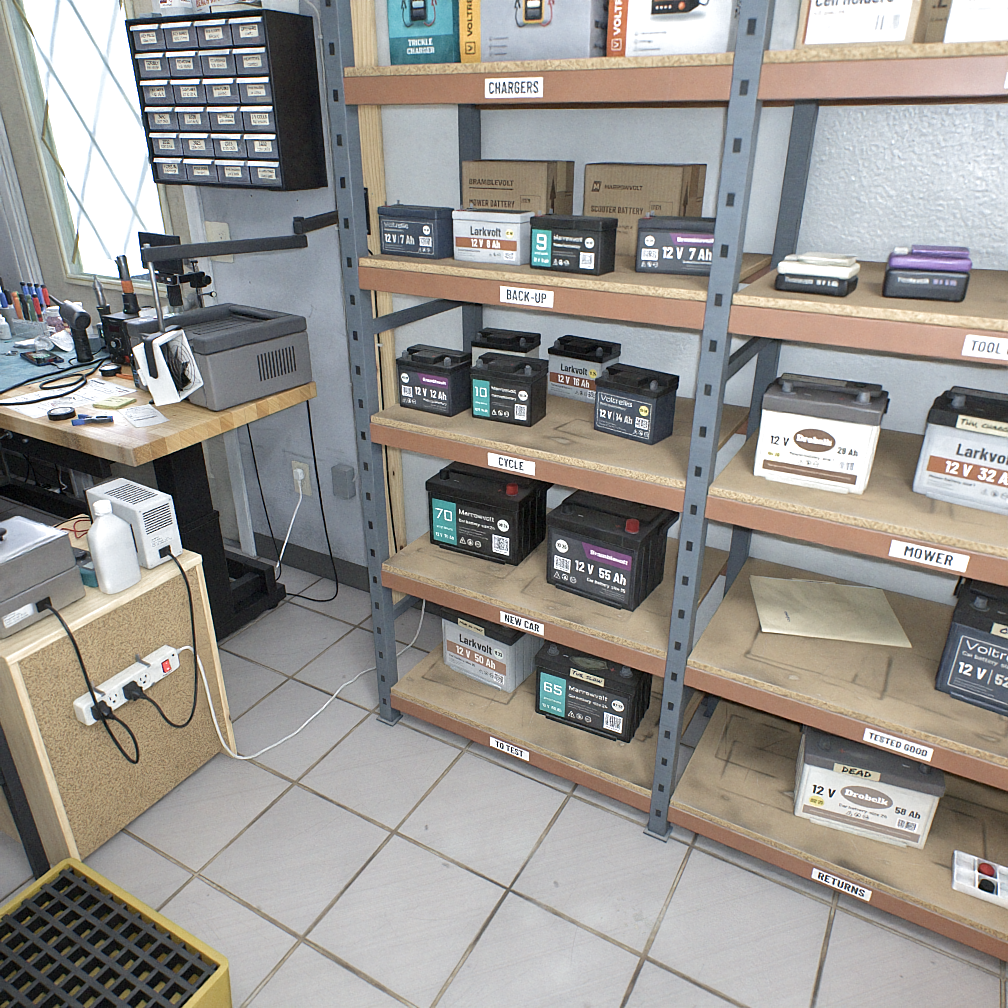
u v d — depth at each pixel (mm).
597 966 1531
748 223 1690
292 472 2713
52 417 1948
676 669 1607
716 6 1216
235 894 1672
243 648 2455
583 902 1656
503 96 1339
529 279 1447
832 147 1562
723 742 1915
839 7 1124
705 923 1614
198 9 2076
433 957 1547
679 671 1605
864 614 1725
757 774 1821
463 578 1868
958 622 1428
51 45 2558
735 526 1919
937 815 1716
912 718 1432
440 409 1761
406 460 2431
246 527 2927
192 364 1770
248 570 2587
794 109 1530
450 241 1617
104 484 1767
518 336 1905
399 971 1521
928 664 1575
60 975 1407
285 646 2465
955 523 1294
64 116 2655
